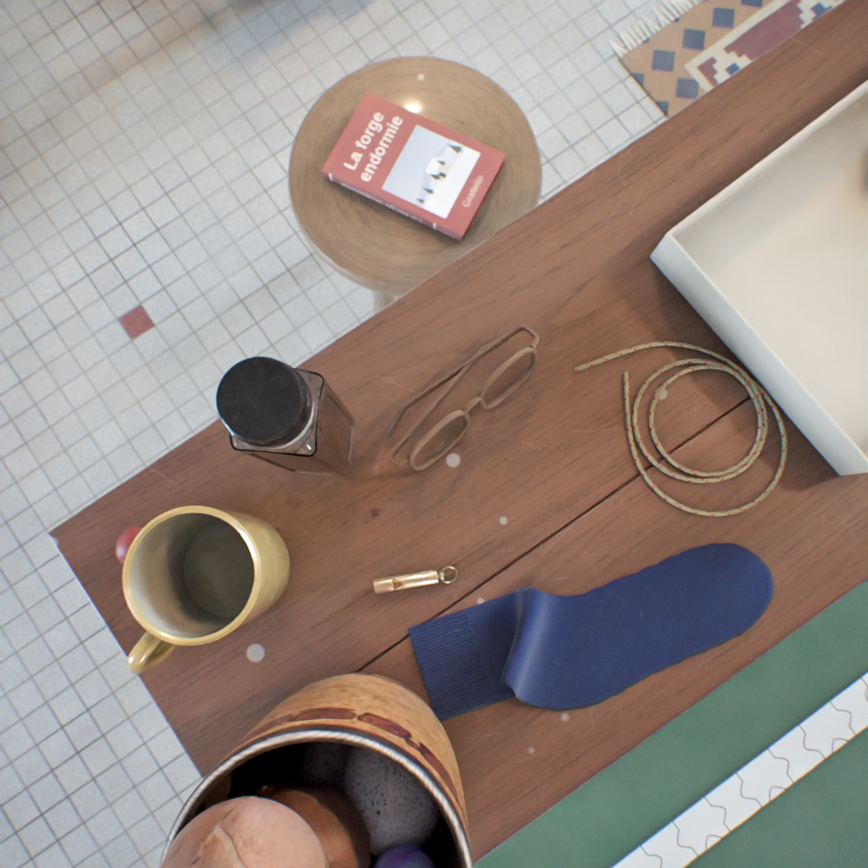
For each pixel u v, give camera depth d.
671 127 0.551
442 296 0.538
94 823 1.184
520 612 0.493
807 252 0.533
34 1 1.368
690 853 0.482
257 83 1.339
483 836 0.491
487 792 0.495
